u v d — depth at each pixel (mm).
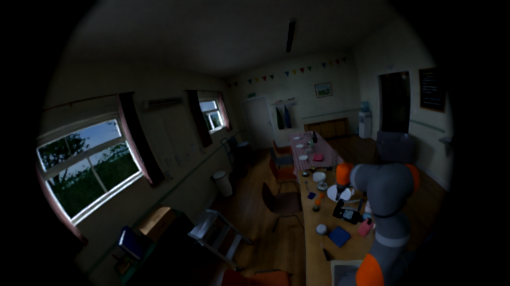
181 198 1825
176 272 914
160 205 1313
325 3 807
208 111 3102
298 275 830
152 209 1272
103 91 806
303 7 964
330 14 1032
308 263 550
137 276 518
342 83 2972
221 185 2521
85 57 458
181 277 927
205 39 1454
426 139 784
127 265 557
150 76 1471
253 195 2469
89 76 597
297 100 3700
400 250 116
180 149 2025
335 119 3509
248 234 1592
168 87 1848
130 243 681
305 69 3214
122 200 938
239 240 1273
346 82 2905
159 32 899
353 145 2843
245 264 1134
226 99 4164
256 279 693
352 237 563
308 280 440
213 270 1099
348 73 2756
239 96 4256
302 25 1445
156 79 1589
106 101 860
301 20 1292
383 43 1139
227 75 3827
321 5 865
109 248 572
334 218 790
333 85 3113
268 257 1160
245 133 4789
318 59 2930
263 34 1699
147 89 1438
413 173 153
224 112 3582
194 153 2358
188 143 2239
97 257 405
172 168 1790
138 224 1026
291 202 1479
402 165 192
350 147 2818
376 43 1336
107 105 870
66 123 421
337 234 645
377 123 2344
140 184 1219
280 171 2290
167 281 753
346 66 2685
